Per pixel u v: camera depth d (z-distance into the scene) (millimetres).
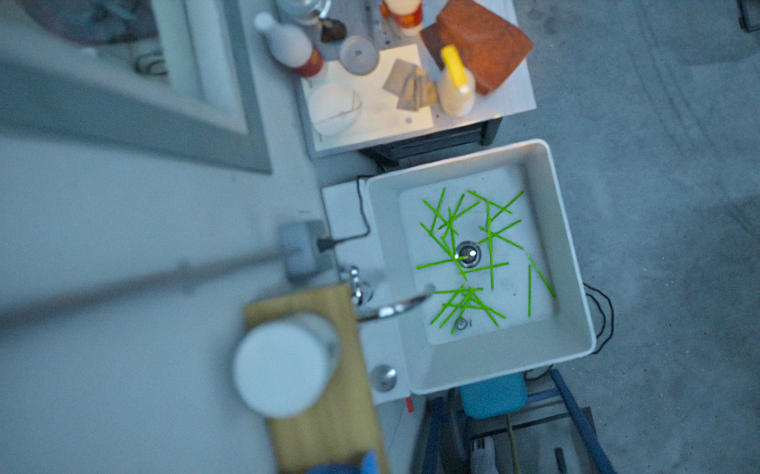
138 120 524
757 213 2011
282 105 1030
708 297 1994
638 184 2016
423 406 1845
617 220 2009
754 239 2006
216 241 642
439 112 1121
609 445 1965
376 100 1122
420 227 1457
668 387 1976
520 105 1122
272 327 573
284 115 1028
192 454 504
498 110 1122
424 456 1499
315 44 1128
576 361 1981
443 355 1336
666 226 2008
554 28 2047
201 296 578
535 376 1978
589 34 2046
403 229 1453
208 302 590
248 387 570
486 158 1234
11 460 371
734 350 1984
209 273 573
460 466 1959
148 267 497
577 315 1235
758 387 1977
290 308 664
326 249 878
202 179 642
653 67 2040
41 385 383
